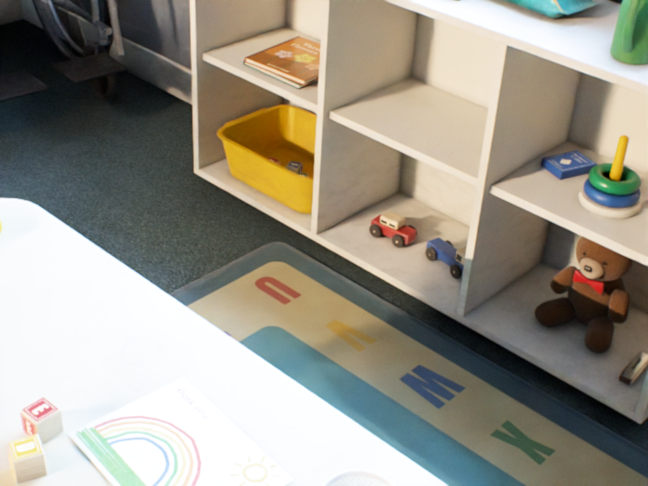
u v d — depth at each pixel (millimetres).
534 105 1984
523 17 1876
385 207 2514
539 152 2090
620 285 2066
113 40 3080
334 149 2301
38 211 1542
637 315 2187
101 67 2810
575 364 2035
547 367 2034
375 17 2209
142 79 3216
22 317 1321
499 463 1862
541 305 2117
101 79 2998
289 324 2179
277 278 2321
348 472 989
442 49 2310
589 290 2069
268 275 2329
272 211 2474
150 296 1375
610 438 1934
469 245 2056
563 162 2040
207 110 2559
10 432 1144
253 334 2143
